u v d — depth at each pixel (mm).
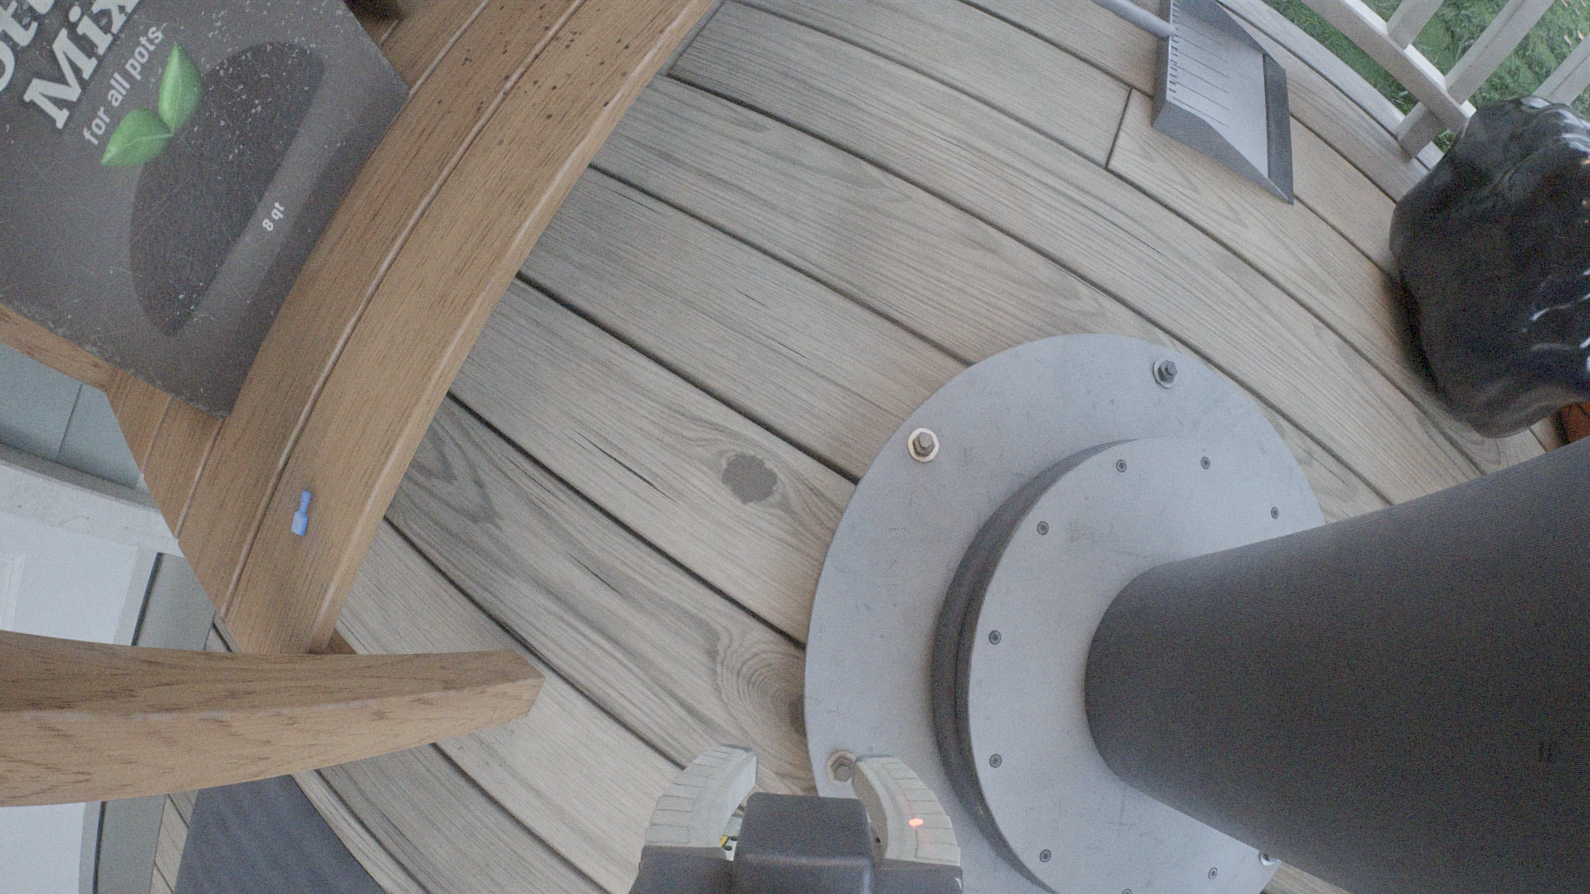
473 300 328
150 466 326
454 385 612
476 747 526
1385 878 115
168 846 497
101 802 494
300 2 258
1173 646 277
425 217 346
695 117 668
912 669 478
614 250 634
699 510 566
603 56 364
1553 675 66
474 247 337
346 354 328
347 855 497
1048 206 616
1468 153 397
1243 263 590
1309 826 155
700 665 534
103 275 200
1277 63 652
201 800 507
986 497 505
